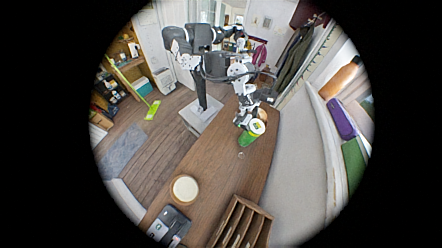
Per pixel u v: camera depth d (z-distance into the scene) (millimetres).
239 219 185
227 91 1921
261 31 1474
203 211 240
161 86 1331
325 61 272
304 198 149
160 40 976
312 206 116
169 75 1368
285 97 709
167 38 234
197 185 277
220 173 344
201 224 207
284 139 435
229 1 1964
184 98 1587
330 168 116
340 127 168
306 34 417
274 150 481
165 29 210
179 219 178
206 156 376
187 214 219
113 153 702
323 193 113
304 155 242
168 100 1489
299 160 253
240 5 2229
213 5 1249
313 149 216
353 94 216
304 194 157
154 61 1083
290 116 484
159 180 764
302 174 206
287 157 331
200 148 392
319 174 152
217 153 394
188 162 343
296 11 502
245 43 428
